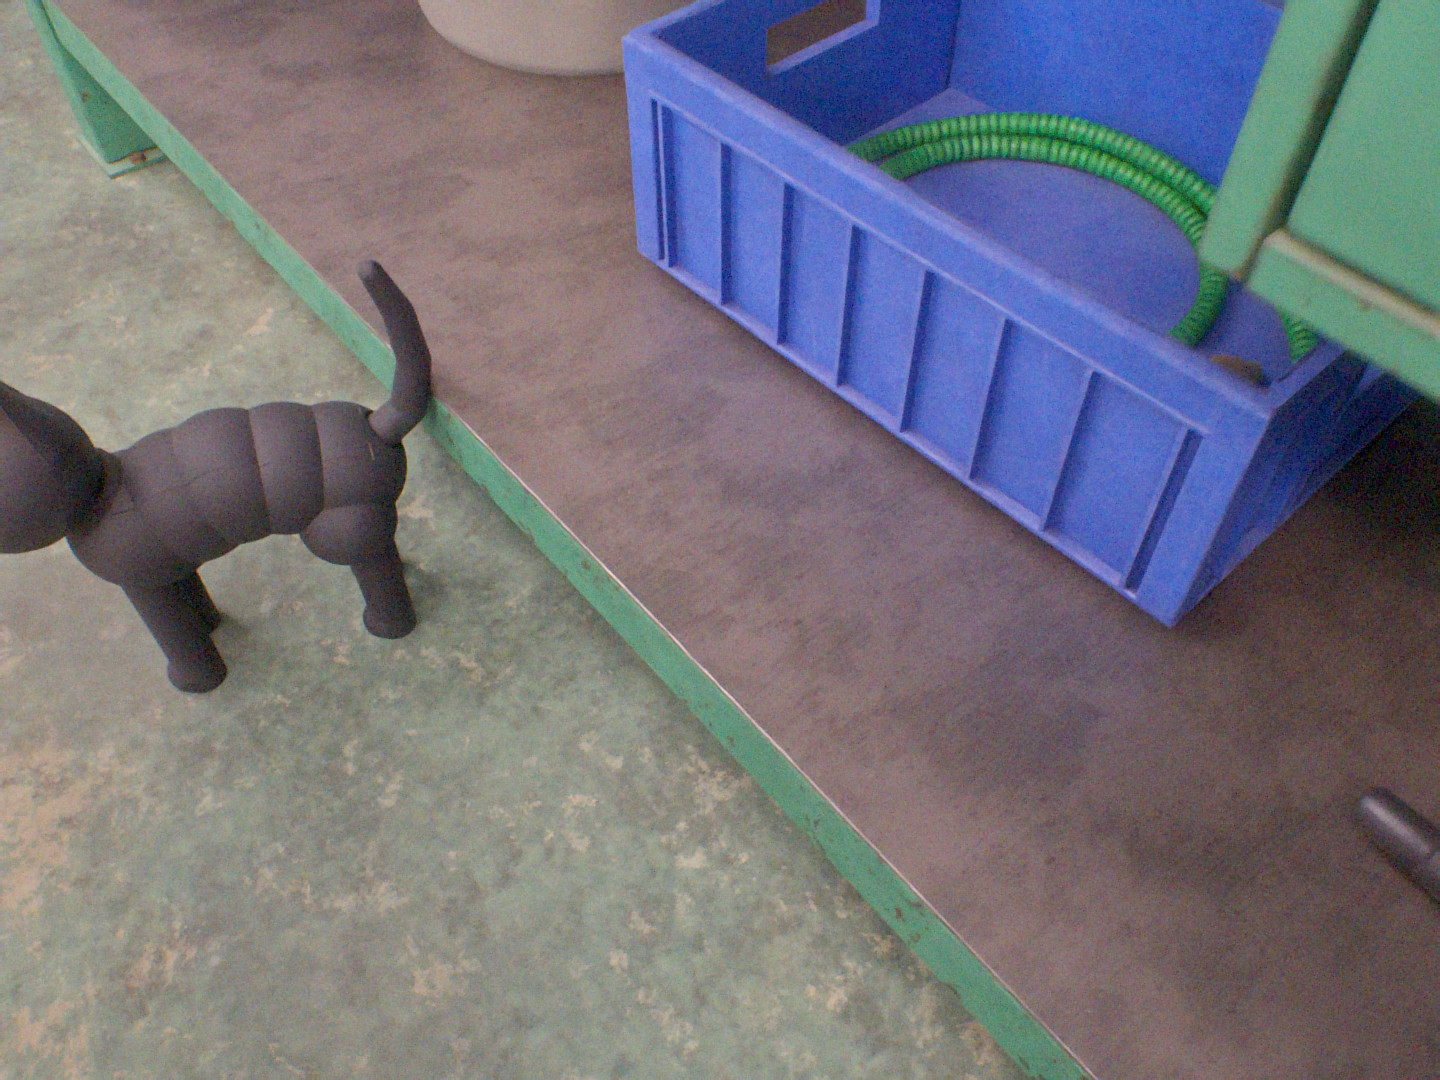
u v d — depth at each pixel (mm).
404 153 855
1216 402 497
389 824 714
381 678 779
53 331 989
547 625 807
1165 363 506
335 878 692
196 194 1112
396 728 755
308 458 680
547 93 909
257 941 669
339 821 715
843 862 557
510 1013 645
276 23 968
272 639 797
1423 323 213
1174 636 596
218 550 689
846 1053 634
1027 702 570
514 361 719
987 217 796
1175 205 784
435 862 699
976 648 589
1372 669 585
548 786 730
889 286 622
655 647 617
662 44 661
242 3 988
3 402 588
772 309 711
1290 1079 464
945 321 604
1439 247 204
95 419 925
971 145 826
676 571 617
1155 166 787
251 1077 624
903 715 564
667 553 625
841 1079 626
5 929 672
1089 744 556
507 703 767
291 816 717
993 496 638
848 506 648
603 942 670
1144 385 520
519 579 832
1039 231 787
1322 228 218
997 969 489
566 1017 644
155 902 682
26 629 800
